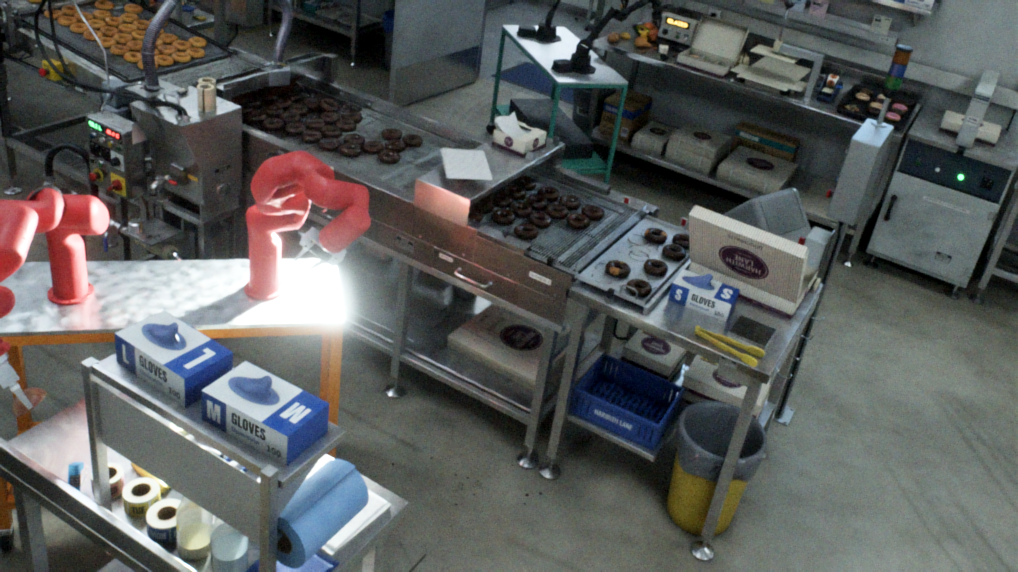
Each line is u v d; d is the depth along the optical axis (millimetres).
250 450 1777
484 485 3502
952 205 5211
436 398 3904
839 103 5376
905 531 3634
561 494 3522
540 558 3234
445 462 3578
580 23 9418
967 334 5068
